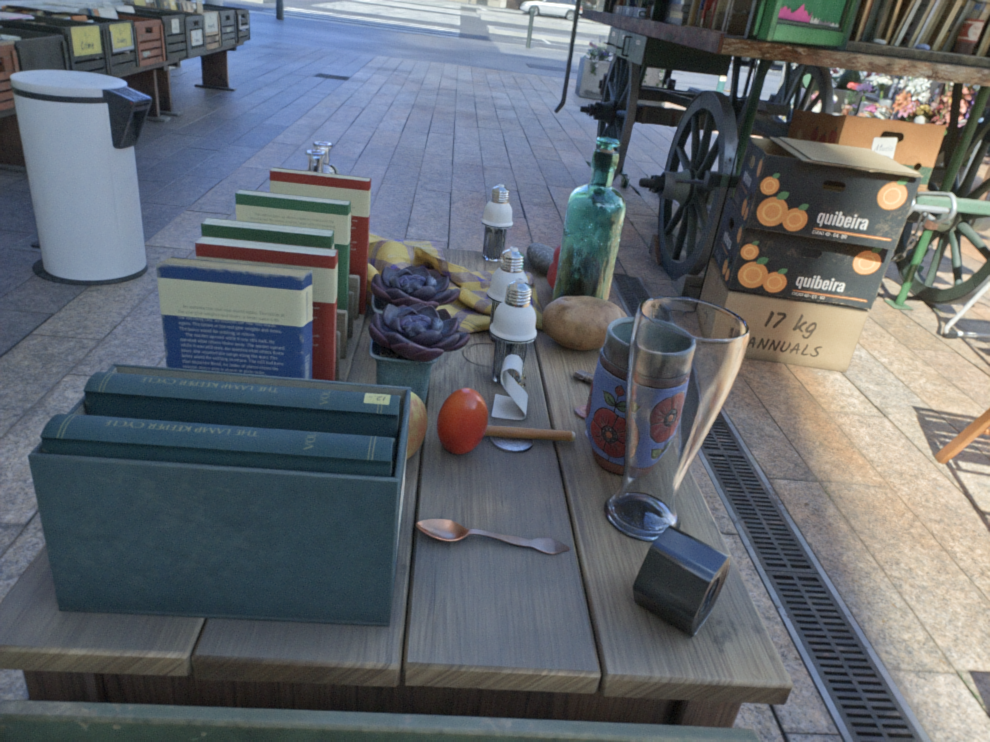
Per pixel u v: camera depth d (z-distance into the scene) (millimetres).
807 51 2572
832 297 2650
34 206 2612
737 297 2696
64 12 4260
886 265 2579
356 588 452
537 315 918
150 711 420
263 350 558
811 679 1457
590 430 640
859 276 2608
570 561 543
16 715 410
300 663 439
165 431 409
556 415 732
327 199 722
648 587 483
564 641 475
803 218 2495
